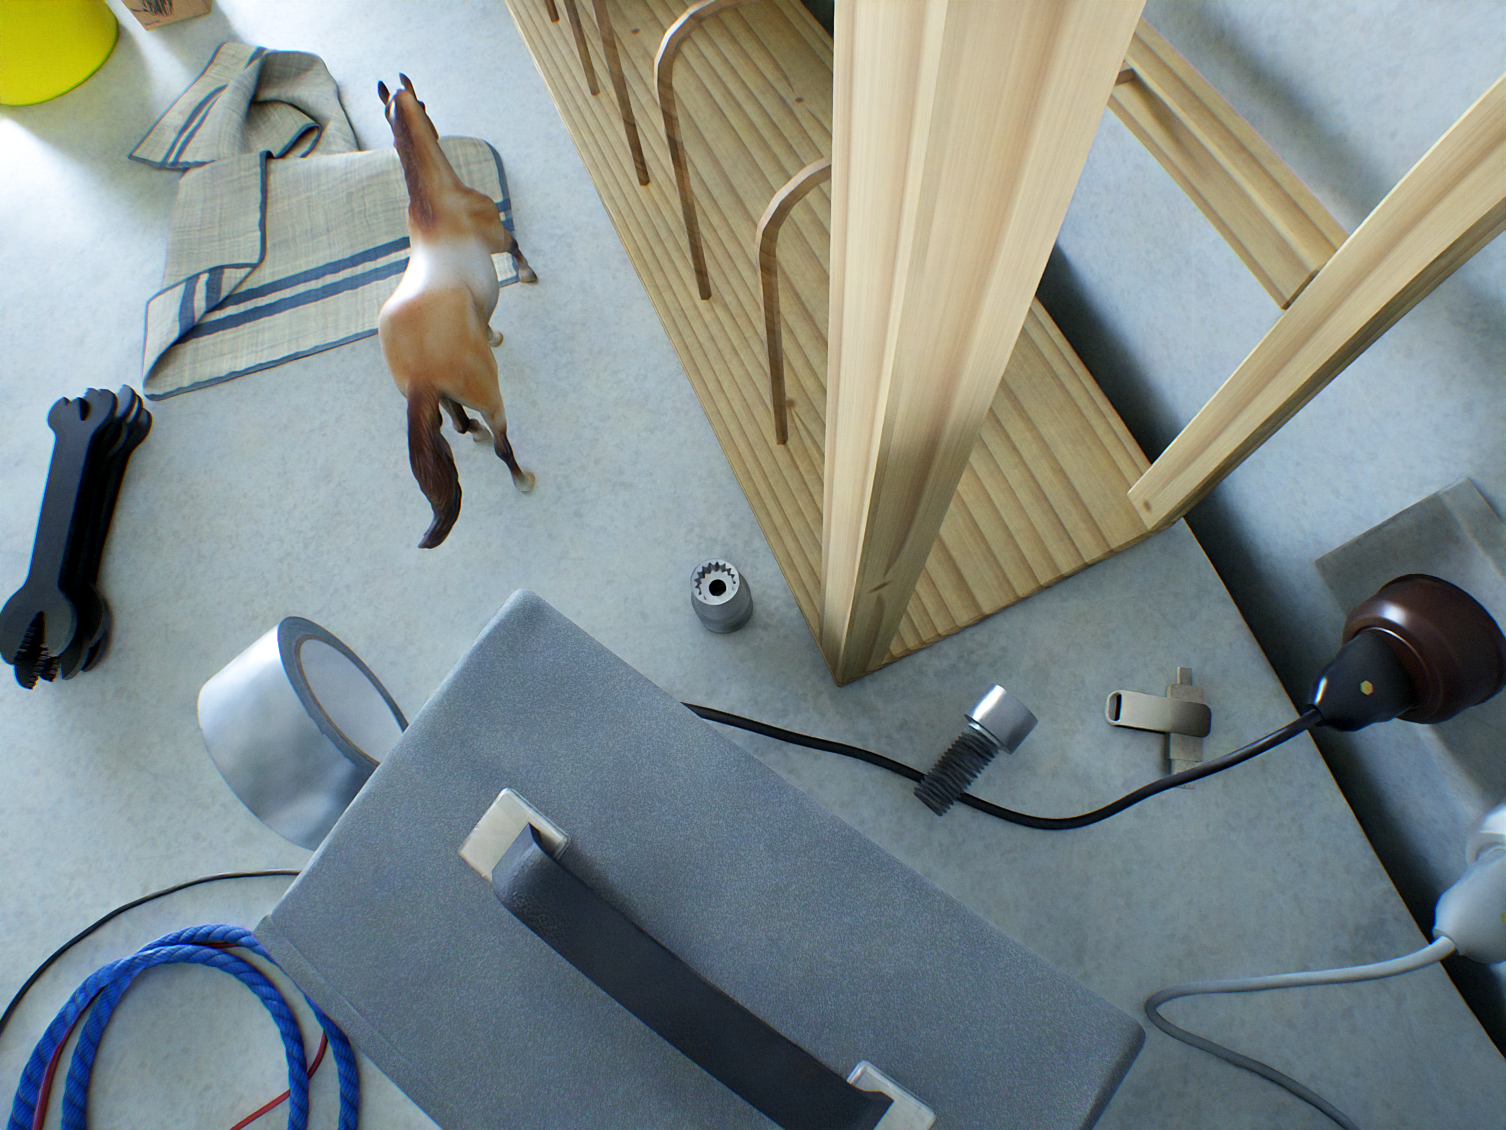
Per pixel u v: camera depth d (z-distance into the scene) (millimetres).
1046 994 220
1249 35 275
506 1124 218
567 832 246
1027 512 406
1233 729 378
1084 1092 210
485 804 250
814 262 464
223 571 447
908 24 70
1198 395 410
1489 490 262
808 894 235
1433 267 191
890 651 388
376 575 438
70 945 378
